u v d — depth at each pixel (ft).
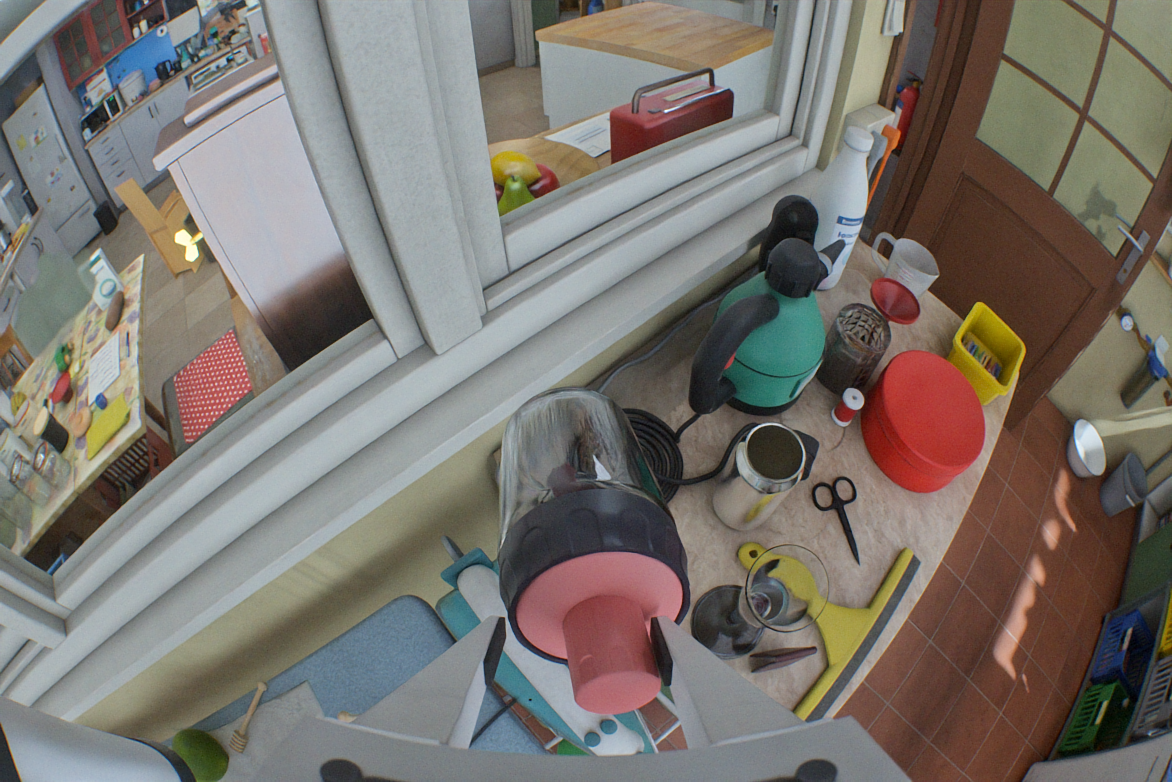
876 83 2.033
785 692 1.218
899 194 5.043
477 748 1.199
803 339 1.548
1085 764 1.187
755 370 1.628
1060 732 2.187
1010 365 1.790
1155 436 3.115
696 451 1.752
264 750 1.079
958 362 1.814
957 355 1.805
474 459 1.740
